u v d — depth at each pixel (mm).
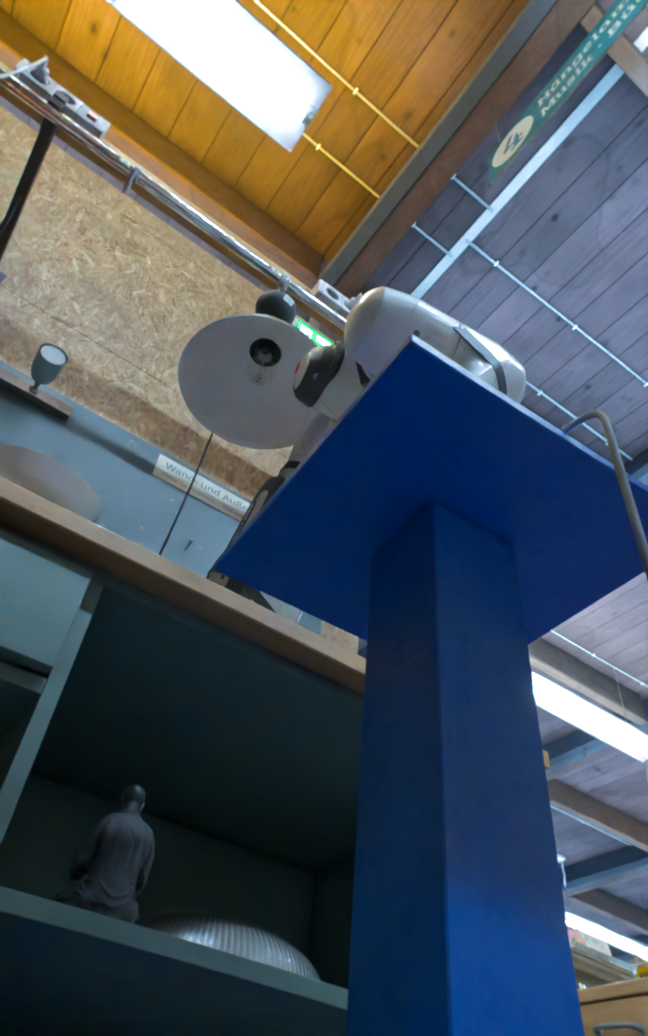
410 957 449
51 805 1237
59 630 799
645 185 2746
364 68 2559
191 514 1789
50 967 765
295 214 2916
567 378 3325
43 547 865
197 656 973
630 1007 1996
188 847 1335
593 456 641
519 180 2758
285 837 1345
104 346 1968
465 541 678
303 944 1365
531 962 454
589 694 4648
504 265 2990
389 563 707
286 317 1607
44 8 2536
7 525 851
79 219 2210
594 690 4654
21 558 820
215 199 2730
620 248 2910
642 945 6669
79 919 690
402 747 552
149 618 923
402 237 2730
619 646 4622
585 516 686
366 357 934
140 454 1800
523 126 2084
